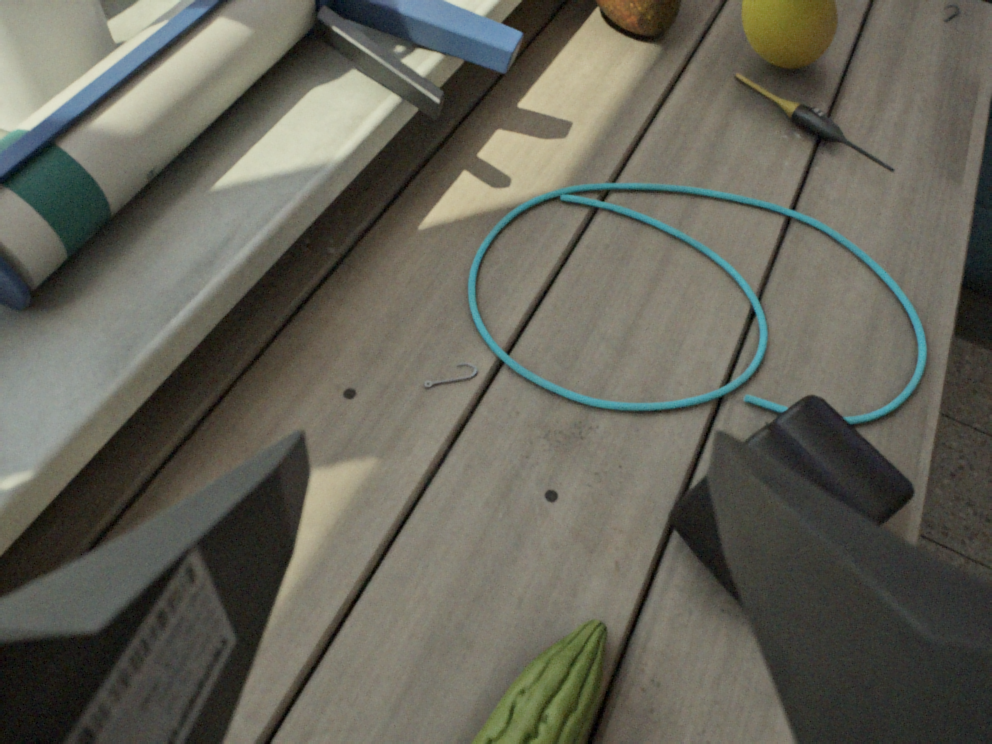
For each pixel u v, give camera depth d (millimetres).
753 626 109
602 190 459
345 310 388
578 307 404
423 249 417
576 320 399
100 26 336
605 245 432
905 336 414
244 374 363
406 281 403
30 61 315
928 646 70
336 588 308
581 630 293
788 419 306
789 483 103
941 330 419
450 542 323
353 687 287
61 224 282
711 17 583
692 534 319
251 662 107
